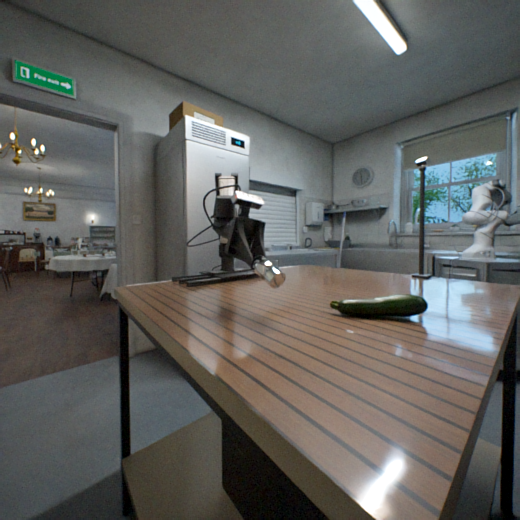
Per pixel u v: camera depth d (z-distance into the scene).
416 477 0.174
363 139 3.585
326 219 3.913
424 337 0.420
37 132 4.562
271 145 3.117
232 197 0.592
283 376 0.304
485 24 1.776
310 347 0.384
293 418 0.233
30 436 1.238
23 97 1.631
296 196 3.315
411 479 0.173
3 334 2.590
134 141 2.086
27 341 2.406
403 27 1.797
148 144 2.159
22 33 1.634
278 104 2.814
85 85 1.860
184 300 0.687
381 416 0.234
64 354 2.126
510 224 2.040
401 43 1.846
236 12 1.669
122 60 2.018
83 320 3.025
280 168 3.229
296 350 0.374
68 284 5.506
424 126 2.980
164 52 2.021
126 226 2.036
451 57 2.099
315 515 0.197
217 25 1.770
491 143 2.577
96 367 1.905
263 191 3.019
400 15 1.700
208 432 0.985
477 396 0.263
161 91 2.224
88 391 1.603
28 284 5.540
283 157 3.262
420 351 0.368
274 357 0.353
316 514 0.196
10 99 1.621
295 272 1.244
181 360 0.389
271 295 0.740
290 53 2.041
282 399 0.260
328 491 0.176
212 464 0.845
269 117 3.087
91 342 2.372
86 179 8.111
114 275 2.491
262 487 0.609
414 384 0.285
